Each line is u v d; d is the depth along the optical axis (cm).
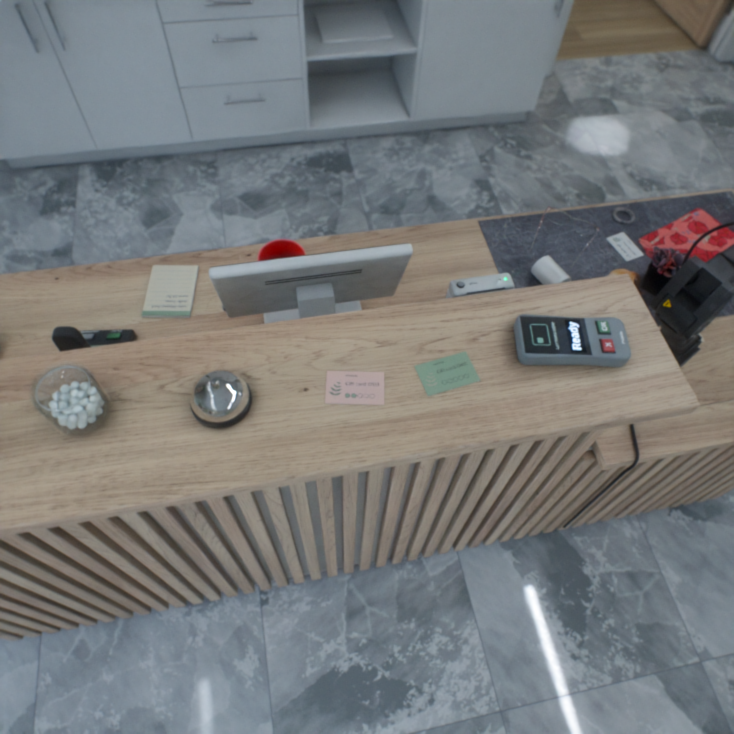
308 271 106.6
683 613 174.8
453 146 282.2
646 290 142.8
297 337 90.6
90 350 87.7
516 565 179.9
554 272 137.7
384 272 114.3
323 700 158.7
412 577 176.6
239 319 133.2
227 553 126.2
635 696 162.7
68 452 79.1
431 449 81.8
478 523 148.8
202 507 104.0
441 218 256.5
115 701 156.3
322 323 92.2
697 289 96.1
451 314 94.3
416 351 90.3
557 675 164.5
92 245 239.0
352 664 163.6
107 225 245.1
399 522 141.2
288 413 83.7
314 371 87.6
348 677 161.9
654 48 335.9
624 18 351.6
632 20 350.8
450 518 139.2
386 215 255.8
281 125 262.1
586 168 278.4
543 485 134.0
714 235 152.9
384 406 85.0
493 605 173.5
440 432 83.3
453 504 129.8
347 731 155.2
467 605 173.1
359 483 112.5
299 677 161.3
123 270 139.1
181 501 77.9
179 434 81.2
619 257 148.6
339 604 171.6
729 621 174.2
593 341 89.4
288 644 165.5
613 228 153.9
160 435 81.0
